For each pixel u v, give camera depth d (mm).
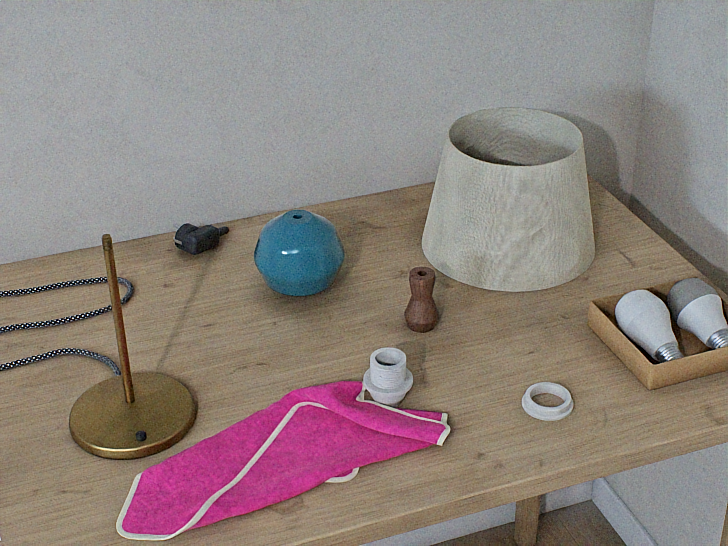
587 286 1515
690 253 1793
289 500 1196
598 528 2199
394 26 1622
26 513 1185
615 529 2190
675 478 1968
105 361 1385
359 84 1648
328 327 1446
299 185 1696
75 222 1602
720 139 1665
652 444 1261
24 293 1512
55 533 1161
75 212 1595
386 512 1180
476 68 1701
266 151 1650
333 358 1394
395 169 1740
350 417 1275
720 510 1857
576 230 1510
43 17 1449
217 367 1382
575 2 1704
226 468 1231
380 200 1708
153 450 1251
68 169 1560
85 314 1464
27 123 1509
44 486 1217
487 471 1228
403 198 1712
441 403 1322
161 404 1292
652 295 1385
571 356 1391
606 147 1857
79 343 1425
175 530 1159
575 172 1482
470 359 1389
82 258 1586
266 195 1685
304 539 1151
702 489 1895
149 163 1596
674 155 1782
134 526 1165
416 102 1695
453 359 1389
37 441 1276
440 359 1390
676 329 1429
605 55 1768
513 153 1637
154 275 1549
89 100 1522
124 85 1529
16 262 1579
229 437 1267
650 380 1329
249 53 1567
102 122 1544
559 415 1296
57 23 1458
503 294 1502
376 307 1481
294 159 1672
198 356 1400
